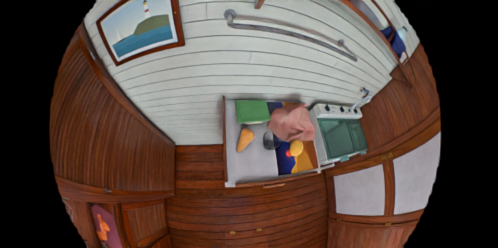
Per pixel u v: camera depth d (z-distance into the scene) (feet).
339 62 1.507
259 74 1.861
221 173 4.508
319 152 2.414
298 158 2.076
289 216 4.019
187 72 1.637
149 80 1.569
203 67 1.611
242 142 1.943
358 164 3.002
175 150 4.617
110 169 1.114
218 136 4.189
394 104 1.528
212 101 2.414
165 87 1.818
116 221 0.985
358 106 2.885
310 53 1.441
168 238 2.700
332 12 0.745
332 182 4.260
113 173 1.186
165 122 2.932
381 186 1.833
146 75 1.455
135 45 0.896
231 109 2.323
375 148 2.323
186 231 3.342
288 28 1.108
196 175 4.351
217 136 4.182
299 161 2.055
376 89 1.994
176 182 4.116
